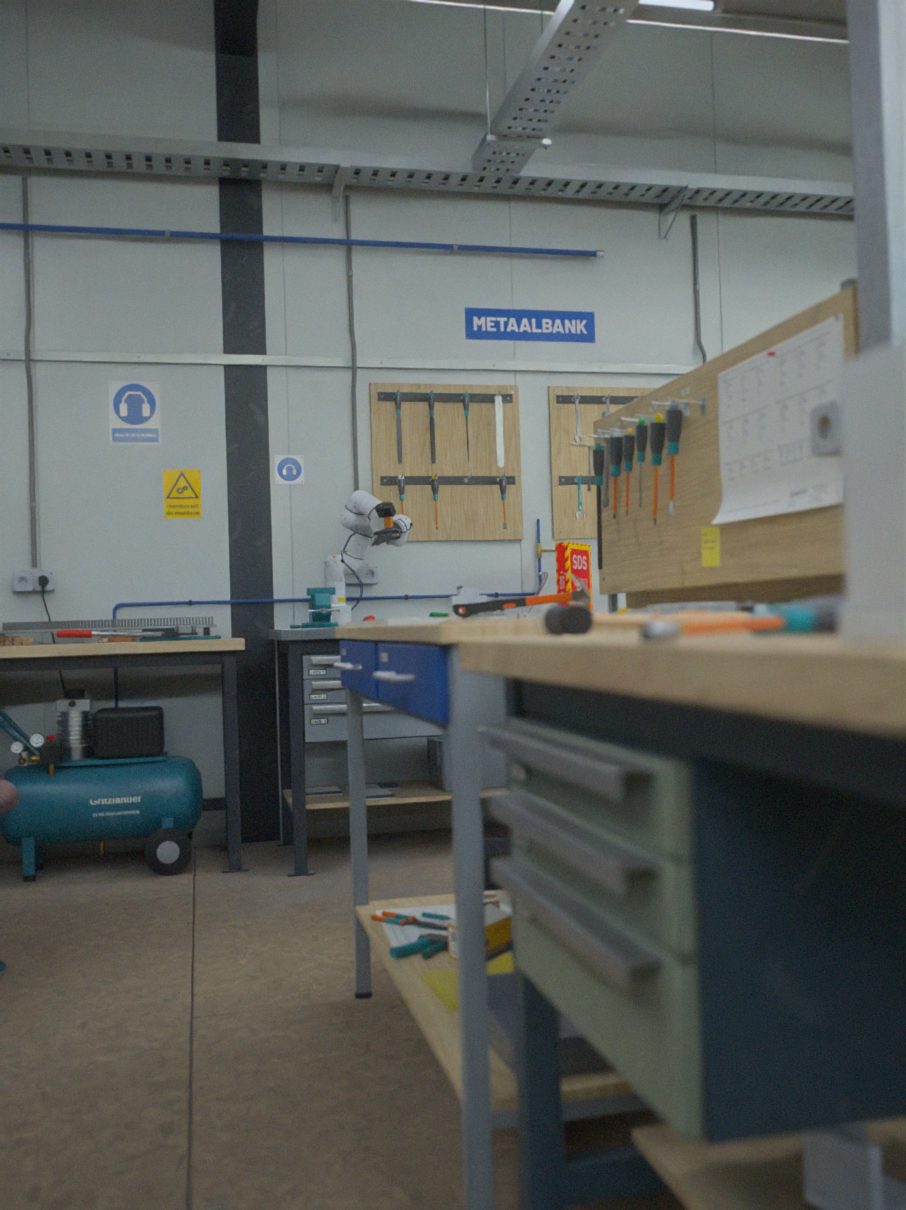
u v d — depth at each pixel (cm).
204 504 457.4
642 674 82.8
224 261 461.2
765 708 64.9
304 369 468.0
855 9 163.9
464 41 487.1
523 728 127.5
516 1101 154.1
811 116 524.5
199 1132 194.6
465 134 486.2
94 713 407.7
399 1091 209.1
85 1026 249.2
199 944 311.7
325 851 435.9
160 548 453.0
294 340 467.3
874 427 67.8
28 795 396.3
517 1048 137.6
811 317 181.0
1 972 288.1
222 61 463.0
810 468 182.5
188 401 456.9
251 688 459.5
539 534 486.9
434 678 157.9
